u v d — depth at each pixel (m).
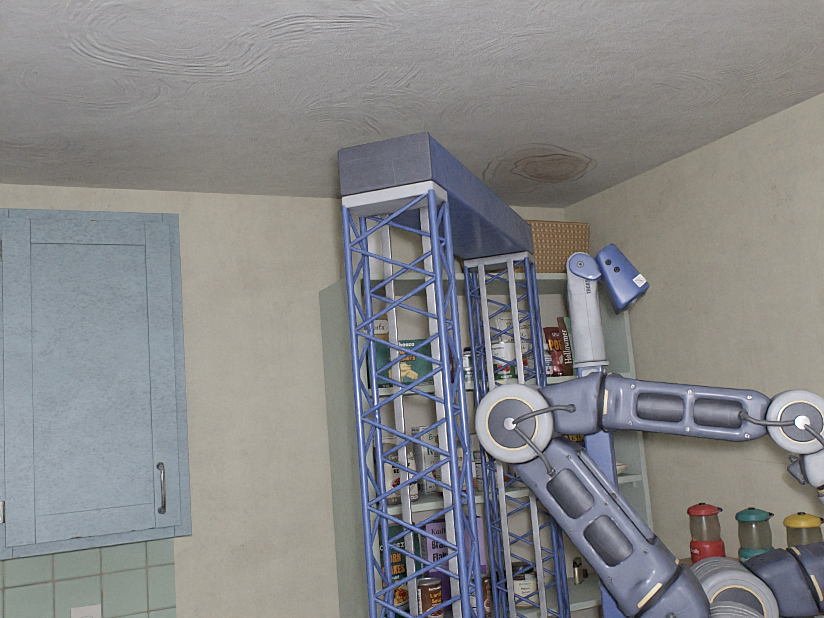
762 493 1.981
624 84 1.670
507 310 2.530
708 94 1.765
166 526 1.727
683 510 2.228
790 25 1.454
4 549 1.611
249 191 2.226
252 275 2.226
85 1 1.188
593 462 1.005
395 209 0.983
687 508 2.214
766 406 0.883
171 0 1.204
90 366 1.720
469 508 0.922
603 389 0.951
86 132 1.700
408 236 2.450
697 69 1.622
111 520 1.684
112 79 1.456
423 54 1.454
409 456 2.067
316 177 2.146
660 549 0.918
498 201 1.233
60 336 1.704
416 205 0.972
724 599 1.096
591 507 0.933
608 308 2.434
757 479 1.995
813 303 1.841
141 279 1.792
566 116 1.832
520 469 0.968
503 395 0.976
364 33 1.357
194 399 2.109
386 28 1.345
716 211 2.101
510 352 2.235
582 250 2.385
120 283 1.772
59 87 1.472
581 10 1.336
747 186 2.007
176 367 1.806
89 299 1.740
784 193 1.908
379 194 0.944
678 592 0.886
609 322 2.431
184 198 2.179
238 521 2.108
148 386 1.764
